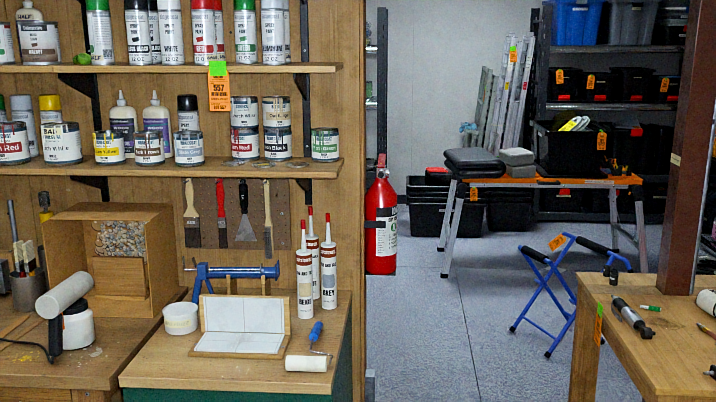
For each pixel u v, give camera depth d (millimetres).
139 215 2009
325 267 2022
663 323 1950
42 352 1790
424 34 6340
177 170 1903
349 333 2144
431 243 5526
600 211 6071
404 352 3659
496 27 6274
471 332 3897
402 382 3347
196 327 1921
